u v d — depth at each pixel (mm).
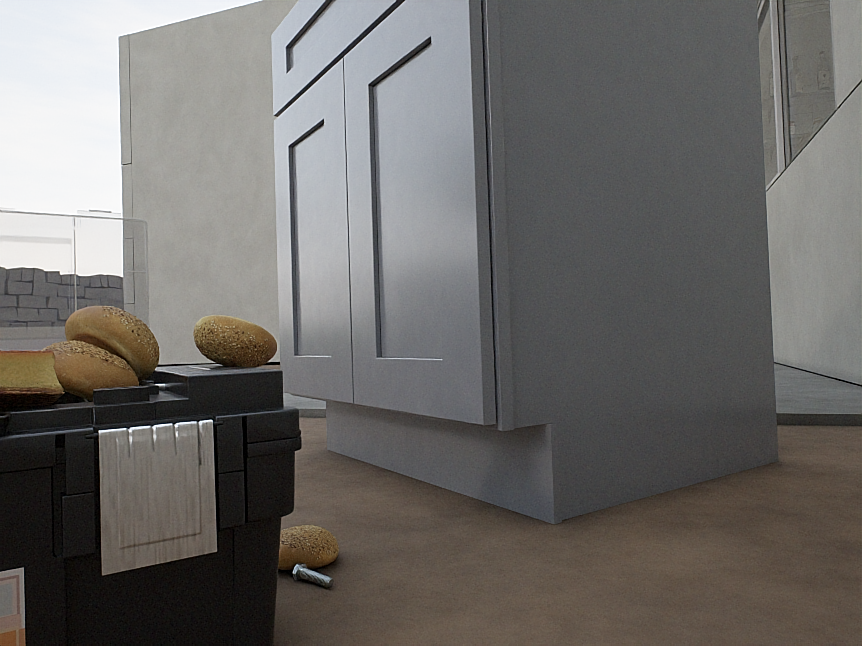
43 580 342
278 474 409
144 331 474
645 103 870
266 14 5978
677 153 908
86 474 346
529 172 740
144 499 358
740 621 477
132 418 372
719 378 945
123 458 354
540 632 470
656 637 457
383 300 887
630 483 820
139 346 465
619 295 823
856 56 1858
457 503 838
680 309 897
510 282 716
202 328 516
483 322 690
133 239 6505
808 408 1471
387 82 868
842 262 2072
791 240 2778
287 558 595
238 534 404
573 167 783
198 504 374
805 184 2499
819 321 2380
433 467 947
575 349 772
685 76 927
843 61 1977
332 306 1014
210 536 377
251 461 399
